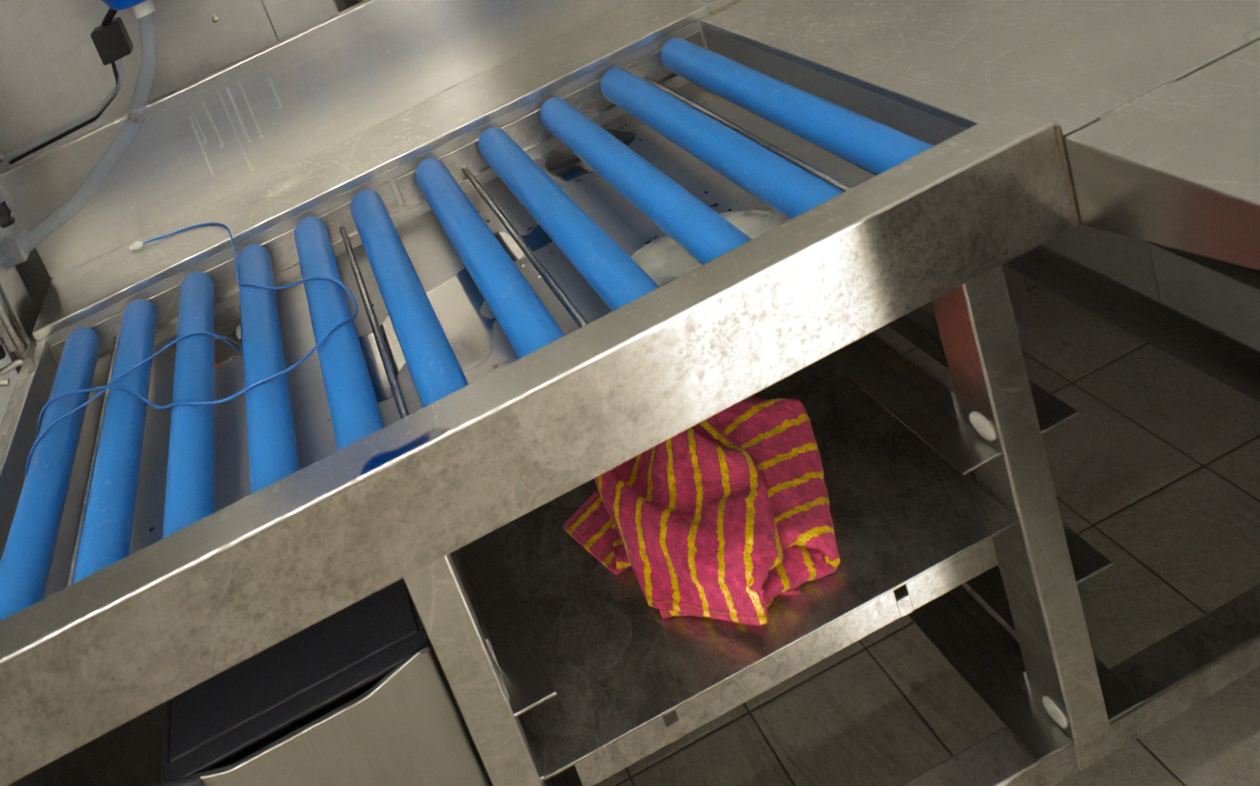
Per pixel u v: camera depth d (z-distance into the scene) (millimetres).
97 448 1005
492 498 736
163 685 718
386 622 830
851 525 898
